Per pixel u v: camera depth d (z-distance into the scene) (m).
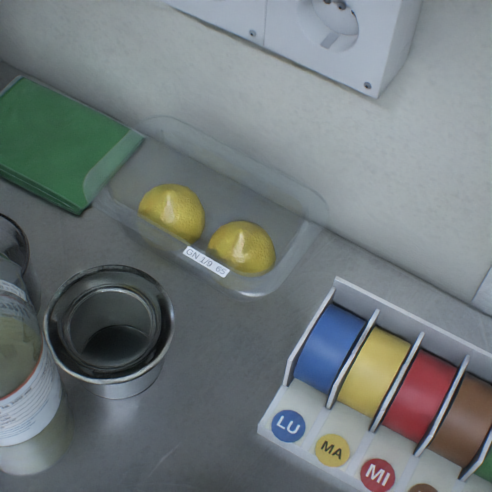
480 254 0.573
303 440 0.530
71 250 0.630
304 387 0.552
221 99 0.612
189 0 0.485
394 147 0.542
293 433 0.531
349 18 0.447
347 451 0.525
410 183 0.560
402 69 0.486
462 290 0.617
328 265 0.630
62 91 0.739
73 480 0.527
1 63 0.746
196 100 0.631
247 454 0.542
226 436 0.549
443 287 0.628
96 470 0.532
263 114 0.596
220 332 0.594
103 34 0.635
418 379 0.508
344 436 0.532
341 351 0.520
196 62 0.595
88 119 0.696
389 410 0.512
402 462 0.523
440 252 0.598
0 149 0.676
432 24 0.448
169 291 0.612
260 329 0.597
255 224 0.617
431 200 0.560
